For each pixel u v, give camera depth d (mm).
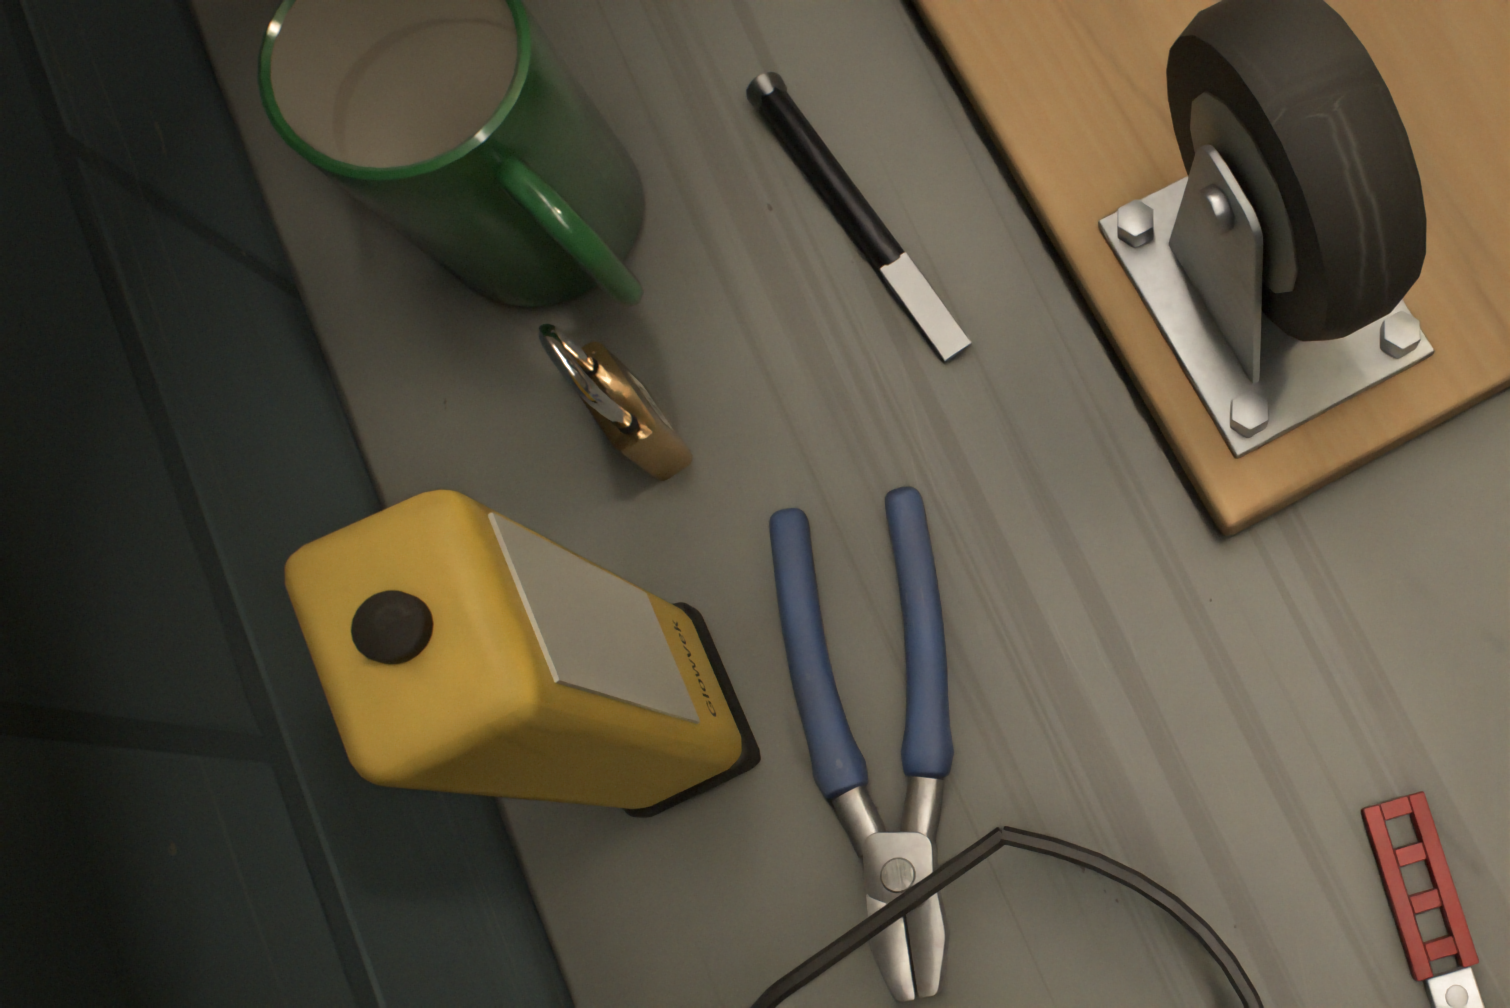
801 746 436
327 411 451
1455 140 459
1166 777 435
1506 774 435
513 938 407
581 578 334
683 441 456
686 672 392
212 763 308
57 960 240
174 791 291
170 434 355
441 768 281
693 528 451
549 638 293
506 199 400
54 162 360
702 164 478
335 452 443
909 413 459
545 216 385
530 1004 398
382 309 466
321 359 465
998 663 442
